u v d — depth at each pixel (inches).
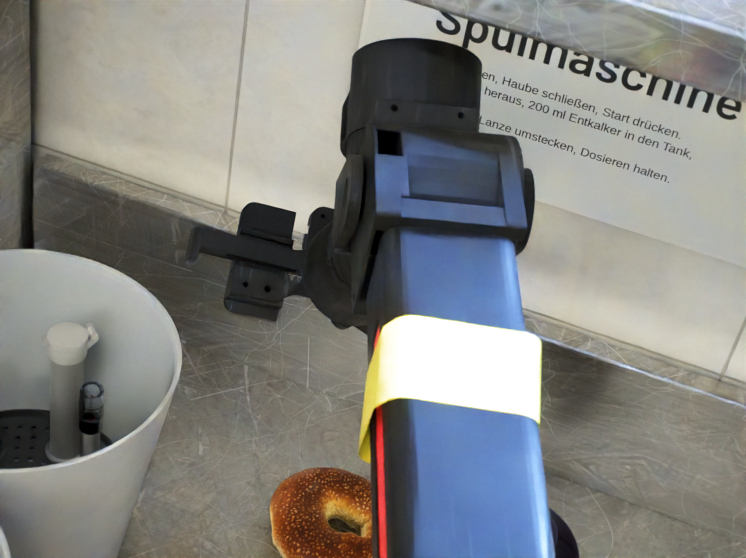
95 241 41.82
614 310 38.03
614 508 40.35
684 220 35.29
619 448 39.58
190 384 41.64
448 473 16.41
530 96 34.71
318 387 42.24
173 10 37.18
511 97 34.91
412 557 15.54
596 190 35.66
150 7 37.37
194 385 41.63
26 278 34.85
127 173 41.11
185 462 39.06
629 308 37.82
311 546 36.01
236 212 40.57
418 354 17.47
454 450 16.66
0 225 40.62
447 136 20.50
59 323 33.76
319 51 36.38
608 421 39.13
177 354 32.34
